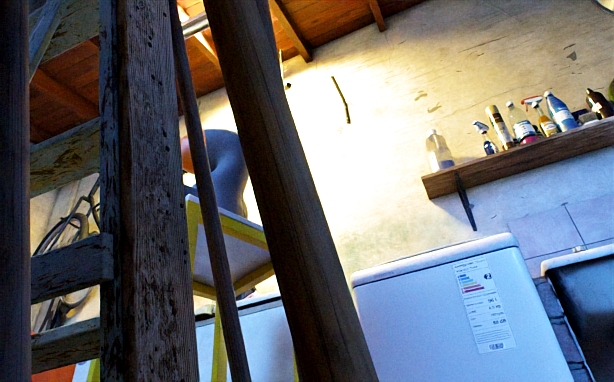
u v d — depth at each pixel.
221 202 1.220
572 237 1.937
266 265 1.269
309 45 3.497
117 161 0.562
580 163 2.116
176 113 0.694
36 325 3.095
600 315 1.409
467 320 1.248
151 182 0.581
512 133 2.361
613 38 2.424
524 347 1.153
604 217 1.927
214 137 1.372
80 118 3.836
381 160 2.630
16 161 0.298
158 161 0.610
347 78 3.168
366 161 2.673
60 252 0.519
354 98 3.022
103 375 0.467
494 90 2.567
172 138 0.661
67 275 0.504
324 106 3.105
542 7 2.765
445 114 2.620
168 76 0.706
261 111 0.221
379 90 2.964
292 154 0.214
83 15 0.809
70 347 0.578
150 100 0.638
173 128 0.672
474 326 1.231
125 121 0.581
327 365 0.175
